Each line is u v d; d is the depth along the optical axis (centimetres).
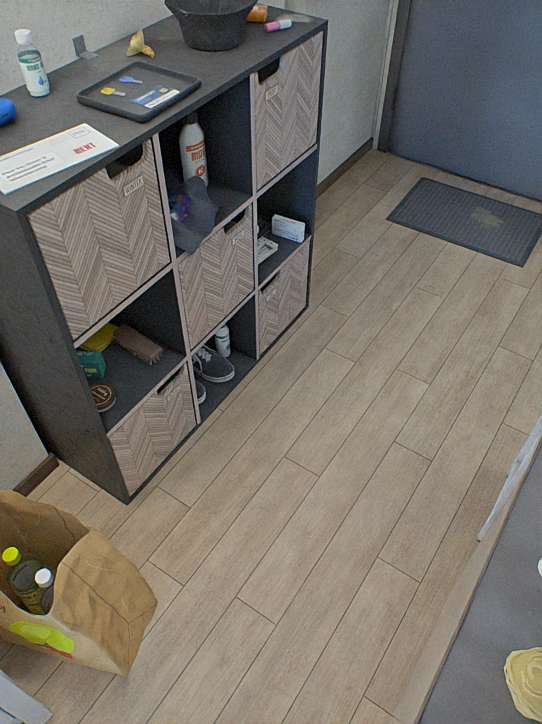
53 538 140.9
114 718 132.8
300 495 169.3
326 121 244.7
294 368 200.6
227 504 167.4
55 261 104.4
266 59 130.9
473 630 59.4
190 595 150.7
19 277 107.9
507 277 231.4
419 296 224.2
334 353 205.1
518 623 59.8
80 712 133.6
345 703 134.8
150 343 156.0
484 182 273.6
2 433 151.2
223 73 125.4
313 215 187.3
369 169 282.7
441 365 201.6
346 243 245.4
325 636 144.3
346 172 280.9
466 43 240.4
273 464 176.0
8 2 113.7
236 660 140.7
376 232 250.3
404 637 144.1
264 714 133.3
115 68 127.0
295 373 199.2
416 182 275.4
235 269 160.2
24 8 116.8
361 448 179.7
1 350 141.0
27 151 103.9
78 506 166.9
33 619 118.1
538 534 66.1
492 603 61.1
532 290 226.5
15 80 121.7
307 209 186.4
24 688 136.7
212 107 140.3
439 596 150.6
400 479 172.7
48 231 100.2
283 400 191.7
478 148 265.0
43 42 123.3
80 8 127.2
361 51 244.2
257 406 190.1
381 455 178.1
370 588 151.9
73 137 107.1
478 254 240.7
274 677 138.3
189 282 143.7
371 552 158.2
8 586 138.2
